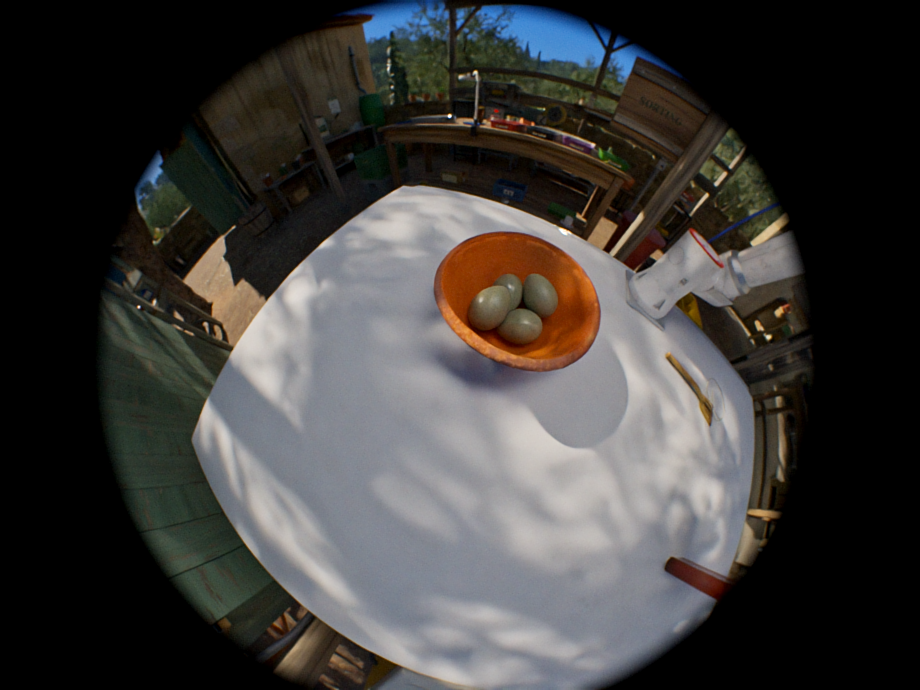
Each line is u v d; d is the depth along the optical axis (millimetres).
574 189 2104
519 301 295
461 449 264
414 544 210
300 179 1989
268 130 971
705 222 1131
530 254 284
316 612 132
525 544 208
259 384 292
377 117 1910
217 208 1613
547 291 256
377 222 460
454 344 322
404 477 248
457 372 305
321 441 262
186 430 274
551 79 836
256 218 1435
